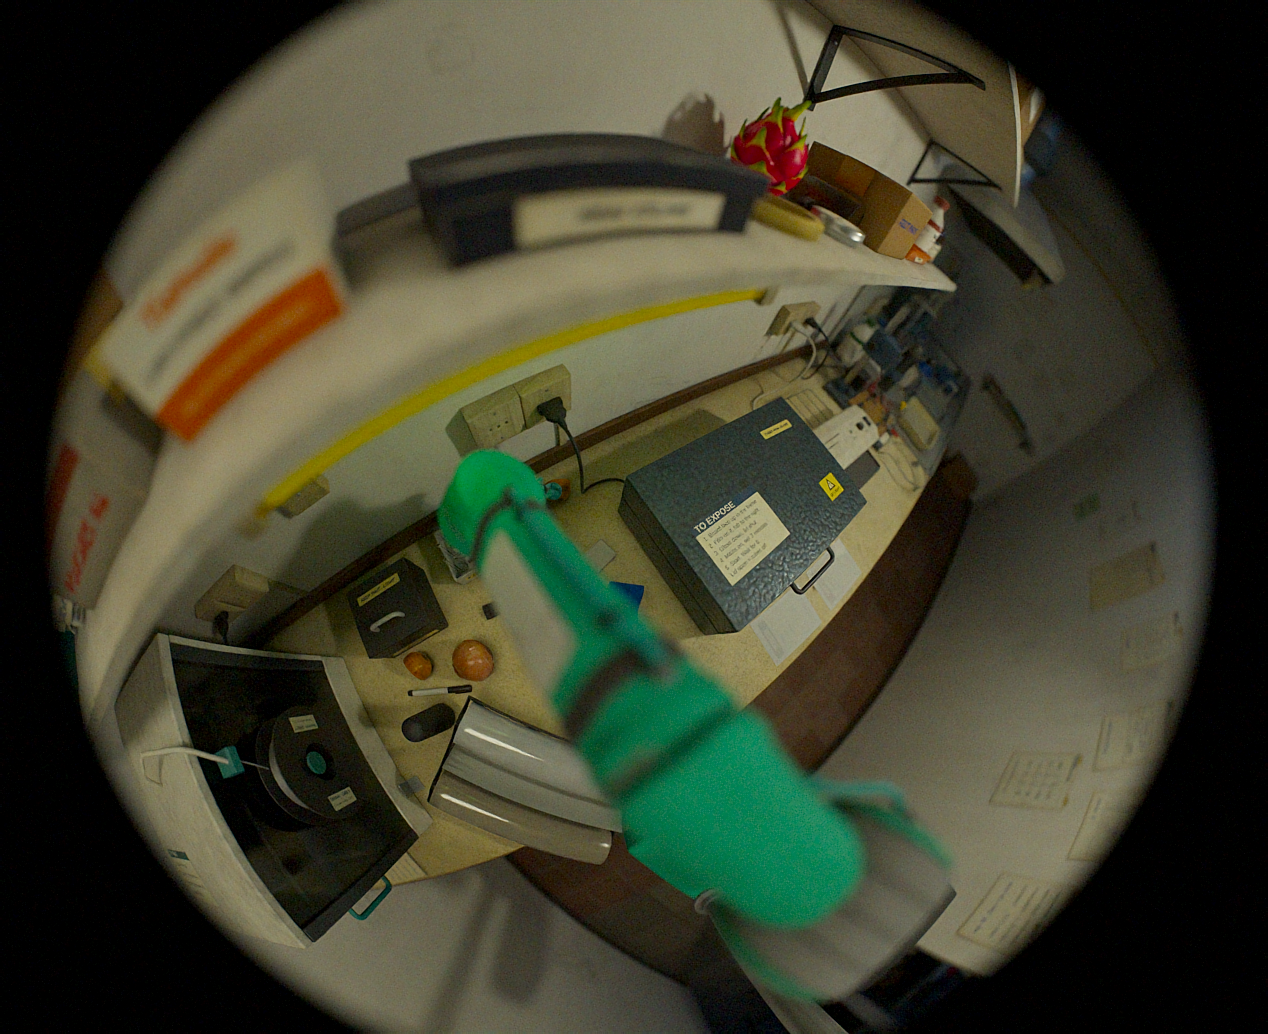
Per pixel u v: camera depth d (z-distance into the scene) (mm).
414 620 457
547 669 148
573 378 519
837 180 233
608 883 912
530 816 373
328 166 78
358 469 369
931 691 1043
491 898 577
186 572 54
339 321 96
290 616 442
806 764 1251
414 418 377
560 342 203
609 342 491
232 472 63
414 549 584
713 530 515
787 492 565
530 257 122
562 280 115
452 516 261
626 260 128
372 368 87
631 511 592
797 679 1433
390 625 446
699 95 156
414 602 468
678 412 799
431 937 250
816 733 1325
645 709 110
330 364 86
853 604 1630
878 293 858
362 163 97
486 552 217
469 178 73
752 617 469
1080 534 617
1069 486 847
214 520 61
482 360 112
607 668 125
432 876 311
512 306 105
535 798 384
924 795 585
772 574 500
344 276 103
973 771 486
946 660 1119
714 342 660
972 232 661
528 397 451
